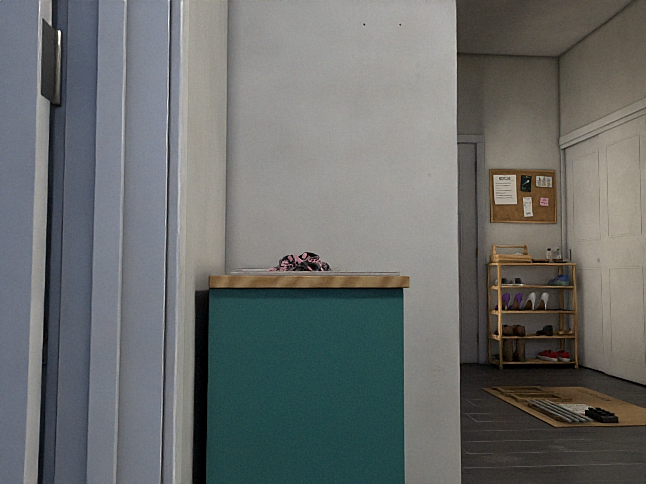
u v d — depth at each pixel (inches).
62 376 27.82
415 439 74.40
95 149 28.12
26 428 25.82
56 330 28.13
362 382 42.04
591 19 192.21
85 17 28.88
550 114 222.96
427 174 76.53
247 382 41.21
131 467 27.90
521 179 219.80
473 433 120.22
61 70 28.58
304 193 74.73
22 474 25.68
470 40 208.73
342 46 76.33
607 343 191.73
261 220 73.98
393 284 42.27
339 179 75.30
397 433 42.09
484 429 123.42
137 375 28.17
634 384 176.71
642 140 175.15
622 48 185.00
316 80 75.73
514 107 221.66
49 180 56.42
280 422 41.29
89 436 27.34
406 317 75.17
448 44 77.82
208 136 50.20
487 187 218.81
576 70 211.72
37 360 26.79
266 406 41.25
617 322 186.45
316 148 75.22
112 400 27.53
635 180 178.15
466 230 217.17
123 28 28.57
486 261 217.15
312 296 42.02
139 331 28.29
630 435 119.88
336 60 76.15
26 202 26.35
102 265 27.83
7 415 25.79
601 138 196.14
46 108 27.59
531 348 217.00
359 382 42.02
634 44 179.11
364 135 75.96
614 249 188.29
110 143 28.19
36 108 26.62
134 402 28.08
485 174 219.01
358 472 41.65
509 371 198.92
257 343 41.44
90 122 28.61
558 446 111.58
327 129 75.51
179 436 29.73
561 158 221.91
